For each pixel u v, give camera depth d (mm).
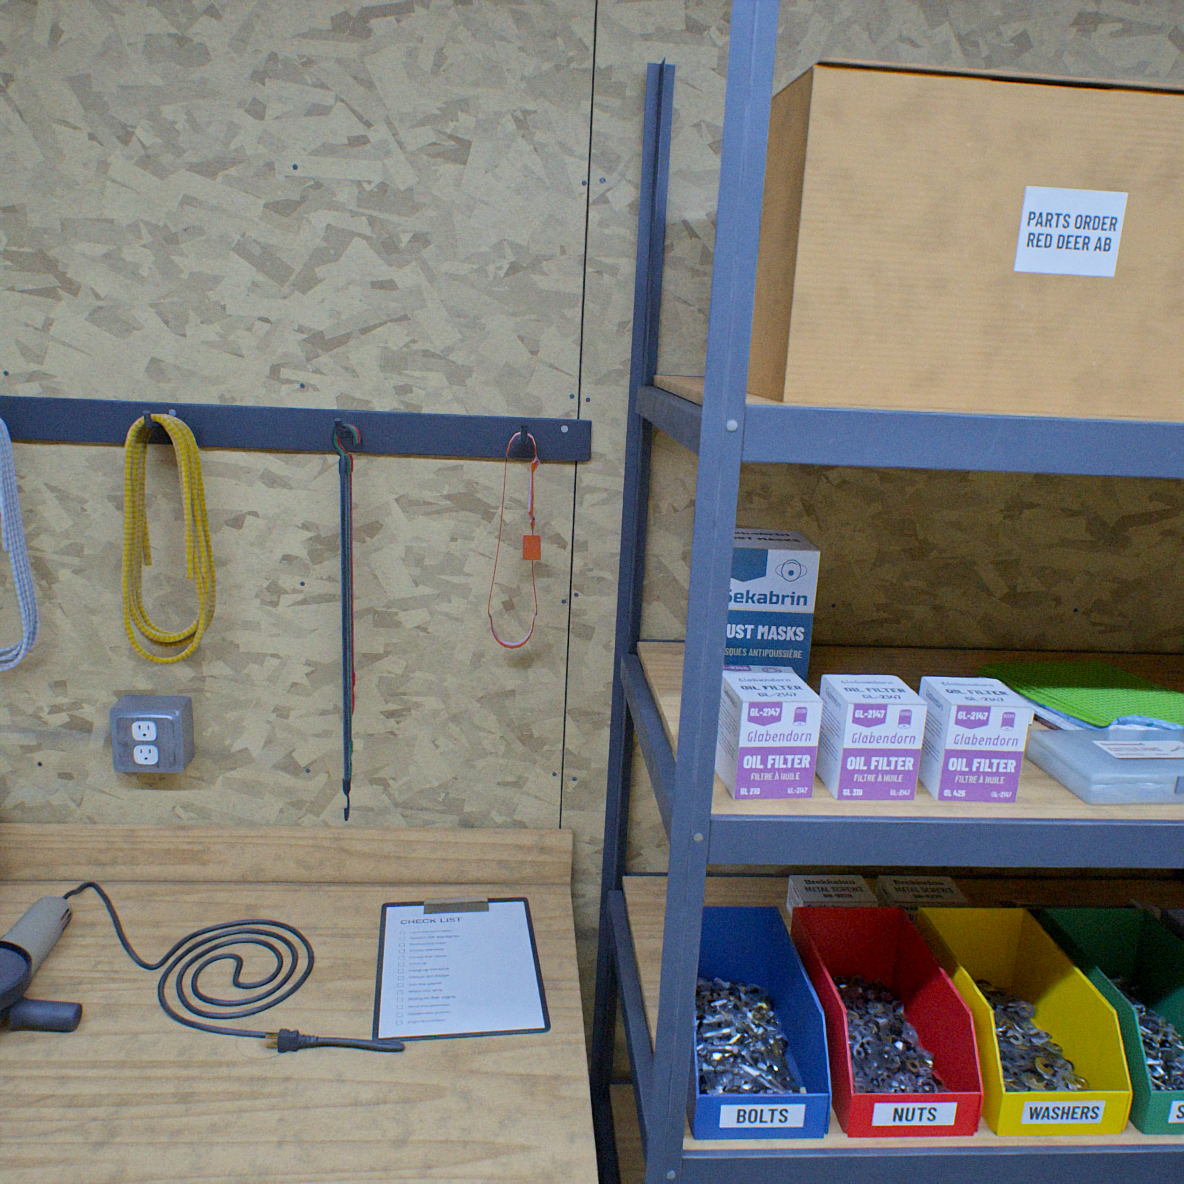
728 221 853
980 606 1618
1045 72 1424
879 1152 1112
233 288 1426
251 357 1450
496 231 1429
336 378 1465
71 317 1421
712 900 1595
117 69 1348
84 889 1578
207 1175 1066
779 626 1370
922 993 1290
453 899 1568
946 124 917
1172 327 986
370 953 1453
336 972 1407
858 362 963
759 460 908
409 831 1621
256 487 1497
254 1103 1167
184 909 1538
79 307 1419
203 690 1569
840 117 907
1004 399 987
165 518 1499
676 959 1027
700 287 1467
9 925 1478
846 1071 1132
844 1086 1138
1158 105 932
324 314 1442
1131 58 1427
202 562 1449
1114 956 1408
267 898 1578
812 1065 1176
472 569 1549
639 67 1389
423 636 1570
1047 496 1579
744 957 1370
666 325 1477
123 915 1516
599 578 1565
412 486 1511
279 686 1575
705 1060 1213
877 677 1101
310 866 1620
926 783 1087
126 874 1603
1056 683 1362
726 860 1006
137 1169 1069
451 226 1424
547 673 1598
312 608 1548
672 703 1301
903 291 951
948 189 932
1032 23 1407
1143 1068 1154
